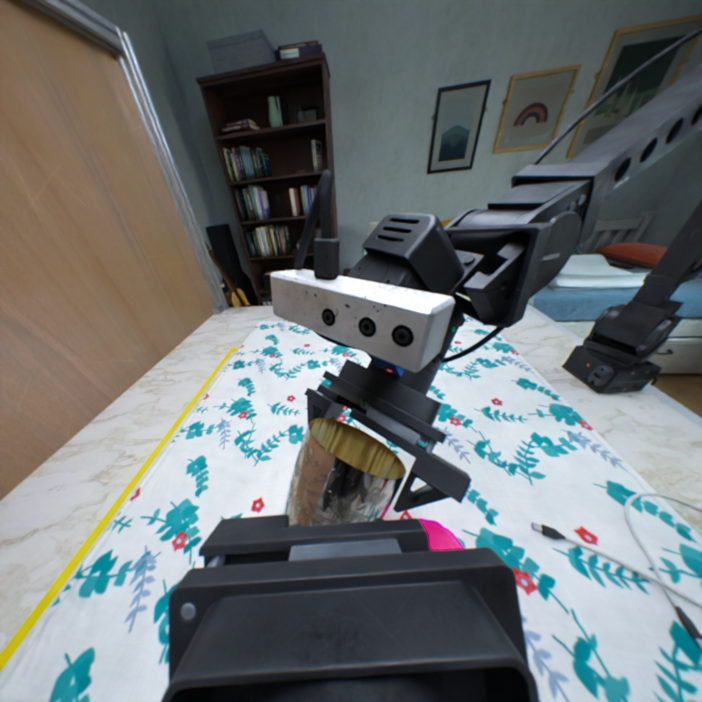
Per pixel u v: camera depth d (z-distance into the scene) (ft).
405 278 0.461
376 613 0.199
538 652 0.778
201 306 3.193
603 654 0.764
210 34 5.126
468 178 6.037
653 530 1.007
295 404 1.808
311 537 0.281
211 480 1.368
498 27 4.623
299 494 0.529
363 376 0.619
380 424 0.559
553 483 1.192
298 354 2.376
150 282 2.408
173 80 5.529
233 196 6.098
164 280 2.584
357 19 4.771
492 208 0.613
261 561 0.288
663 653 0.755
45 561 1.115
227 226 6.843
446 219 6.624
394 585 0.223
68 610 0.966
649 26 4.385
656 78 4.740
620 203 5.967
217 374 2.225
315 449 0.521
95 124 1.916
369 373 0.614
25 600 1.006
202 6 4.912
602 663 0.750
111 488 1.386
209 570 0.244
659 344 1.416
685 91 0.606
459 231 0.563
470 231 0.543
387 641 0.178
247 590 0.225
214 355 2.512
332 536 0.280
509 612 0.219
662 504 1.079
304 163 6.193
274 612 0.207
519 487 1.191
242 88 5.293
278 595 0.222
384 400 0.576
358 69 5.167
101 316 1.943
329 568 0.234
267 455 1.469
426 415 0.526
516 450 1.351
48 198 1.617
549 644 0.789
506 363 1.978
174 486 1.358
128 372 2.166
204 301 3.257
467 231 0.548
